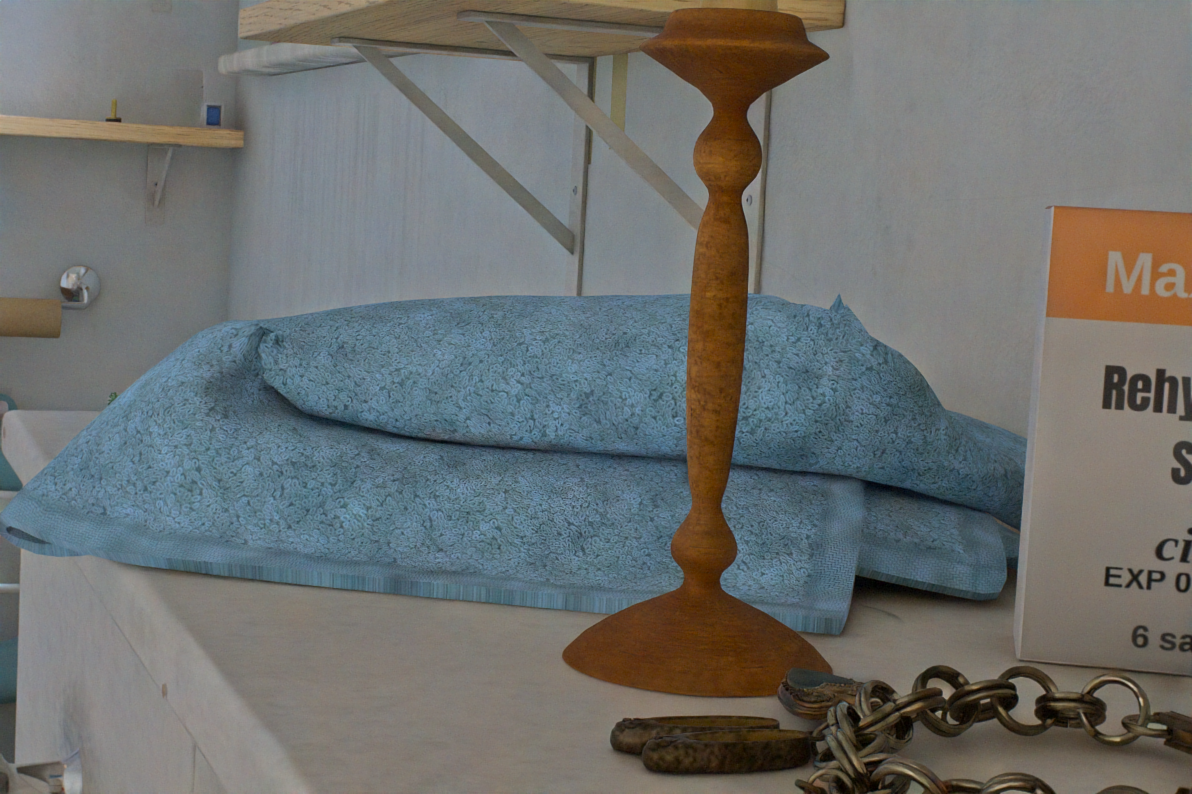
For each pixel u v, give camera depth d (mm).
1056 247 453
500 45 1249
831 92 1011
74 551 539
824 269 1015
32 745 774
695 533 435
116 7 2340
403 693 404
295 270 2095
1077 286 453
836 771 335
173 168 2384
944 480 543
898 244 947
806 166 1035
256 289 2272
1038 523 459
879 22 967
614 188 1278
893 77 954
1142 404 452
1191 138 748
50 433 761
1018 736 396
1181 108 754
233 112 2403
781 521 518
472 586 495
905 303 940
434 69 1646
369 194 1828
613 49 1230
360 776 346
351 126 1892
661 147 1209
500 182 1307
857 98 986
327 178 1974
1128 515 455
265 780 357
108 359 2379
